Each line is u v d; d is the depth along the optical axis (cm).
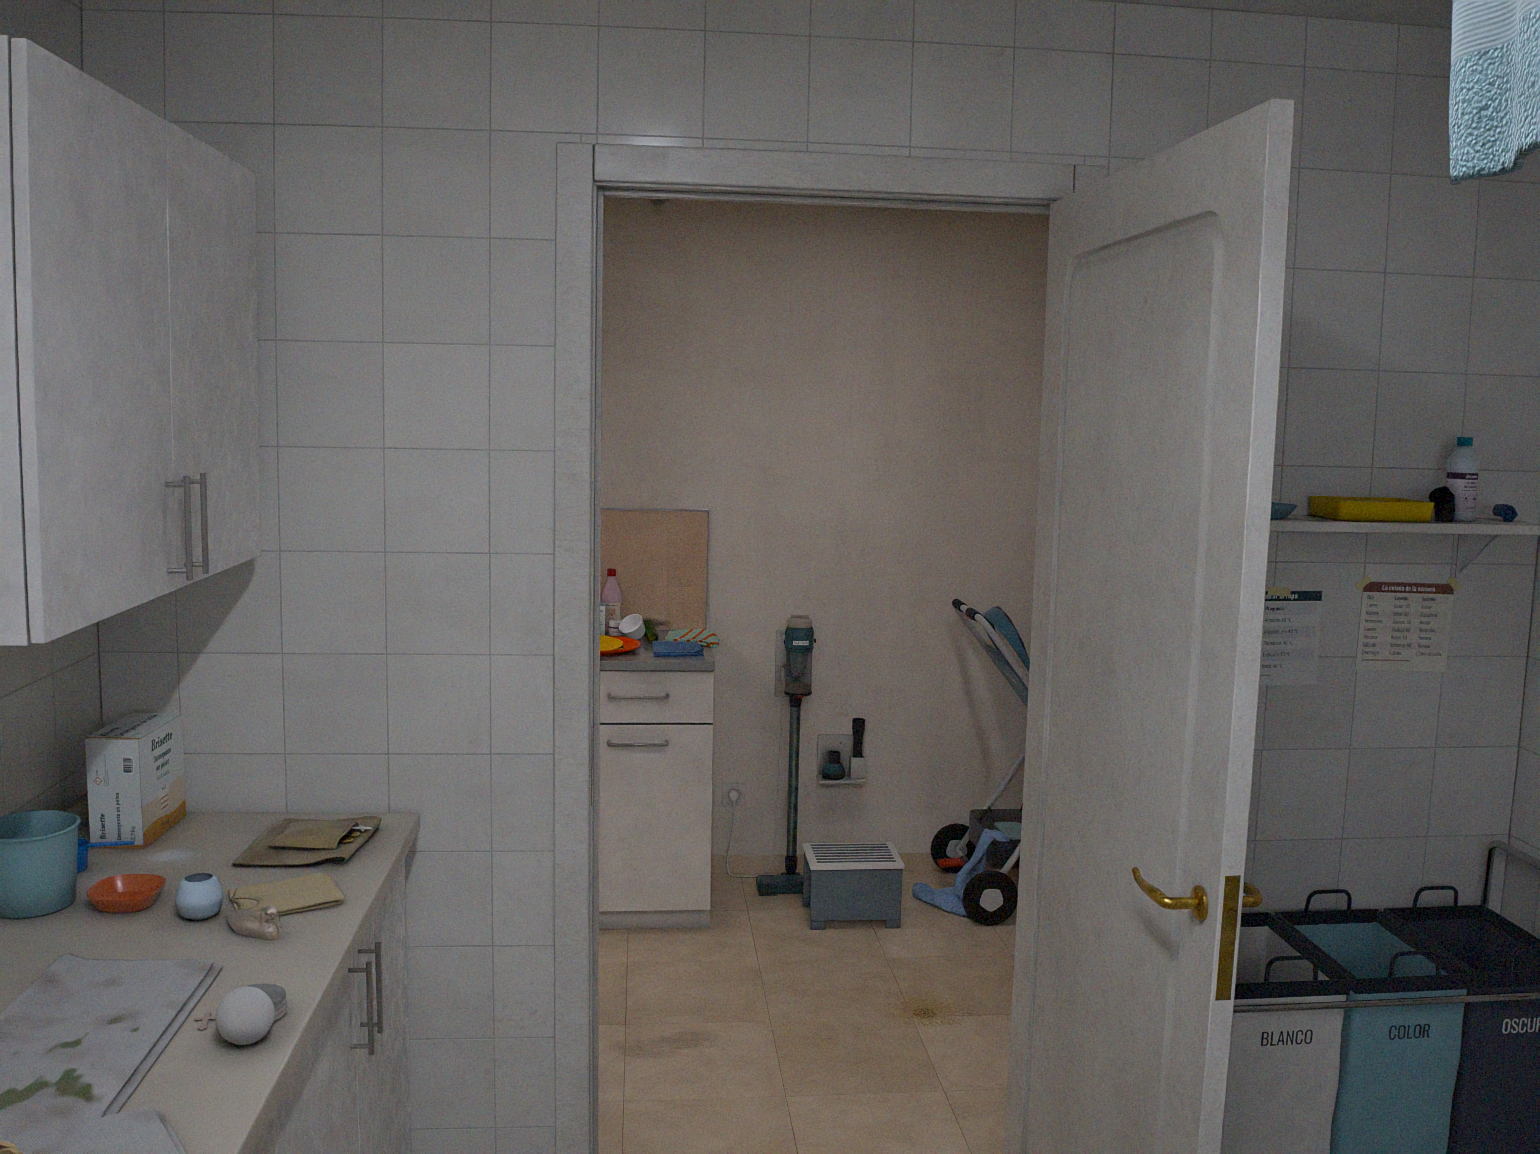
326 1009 187.4
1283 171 163.7
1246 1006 234.8
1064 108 251.8
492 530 251.0
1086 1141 225.4
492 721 255.5
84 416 161.1
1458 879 280.5
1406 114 258.5
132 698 248.1
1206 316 181.7
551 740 257.1
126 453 174.8
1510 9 58.4
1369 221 260.5
